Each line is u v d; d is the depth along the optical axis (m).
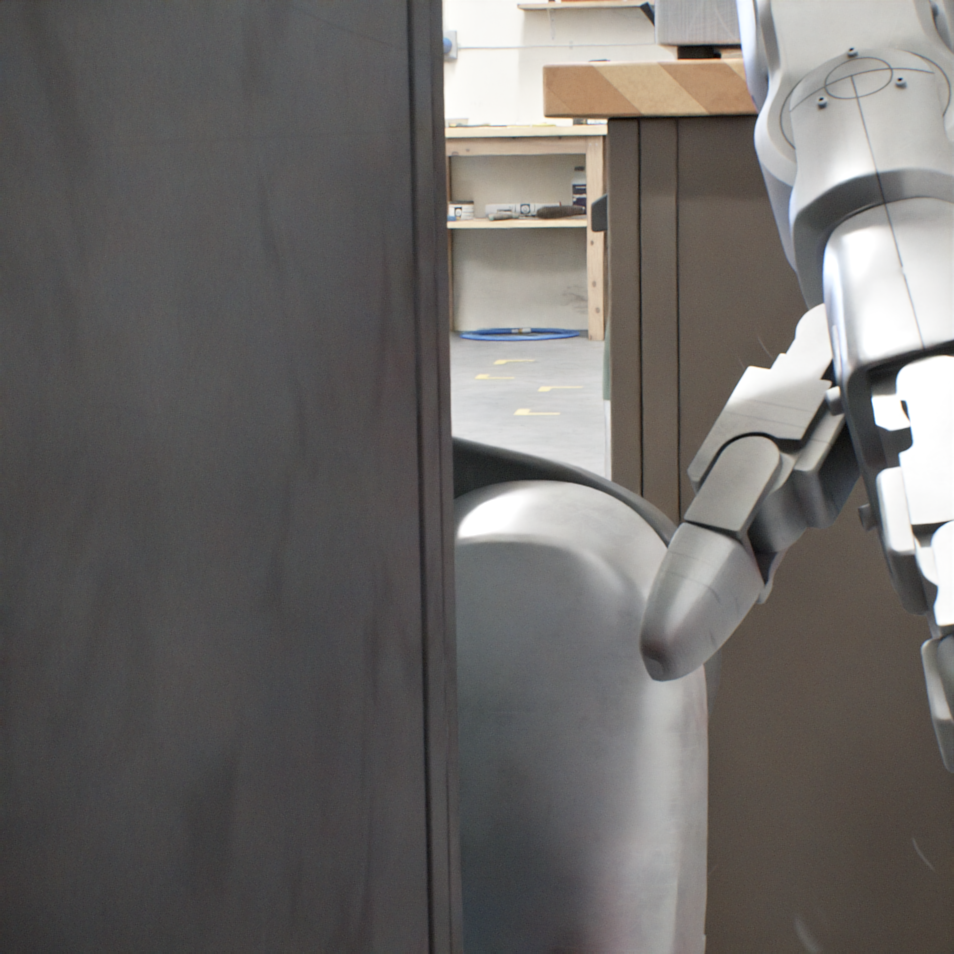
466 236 9.972
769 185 0.616
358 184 0.430
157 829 0.297
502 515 0.663
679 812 0.646
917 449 0.501
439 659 0.519
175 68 0.305
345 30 0.418
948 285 0.528
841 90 0.601
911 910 1.625
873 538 1.591
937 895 1.621
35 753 0.249
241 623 0.341
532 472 0.686
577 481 0.683
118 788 0.280
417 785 0.496
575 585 0.644
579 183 9.654
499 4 9.815
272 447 0.360
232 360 0.335
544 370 8.302
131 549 0.285
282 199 0.367
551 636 0.643
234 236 0.336
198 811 0.317
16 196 0.243
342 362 0.415
